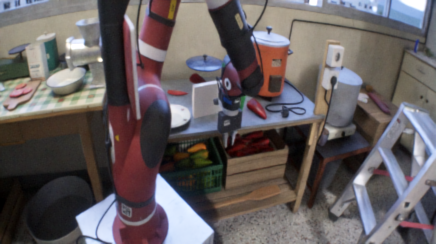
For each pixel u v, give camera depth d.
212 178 1.482
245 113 1.195
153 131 0.596
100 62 0.931
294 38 1.611
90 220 0.769
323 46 1.705
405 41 1.963
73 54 0.859
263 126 1.136
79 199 1.500
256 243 1.361
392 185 1.735
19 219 1.280
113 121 0.567
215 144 1.665
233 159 1.413
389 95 2.203
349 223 1.457
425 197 1.595
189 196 1.444
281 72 1.248
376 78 2.030
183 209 0.852
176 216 0.825
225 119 0.961
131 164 0.601
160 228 0.755
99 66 0.935
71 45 0.856
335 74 1.106
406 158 2.039
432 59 1.838
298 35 1.609
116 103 0.547
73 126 0.907
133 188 0.619
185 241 0.749
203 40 1.447
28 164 1.413
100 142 1.521
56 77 0.954
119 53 0.503
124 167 0.610
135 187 0.618
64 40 1.198
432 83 1.694
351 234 1.385
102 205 0.828
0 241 1.022
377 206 1.561
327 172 1.634
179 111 1.146
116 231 0.738
